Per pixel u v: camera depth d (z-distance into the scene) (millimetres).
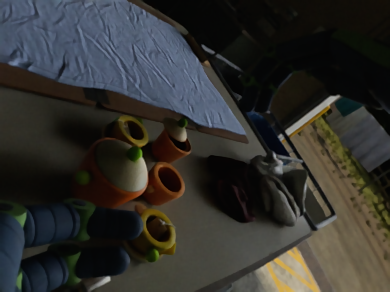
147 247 319
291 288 2253
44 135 341
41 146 328
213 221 492
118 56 589
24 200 271
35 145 322
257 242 553
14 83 338
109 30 635
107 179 281
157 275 336
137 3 924
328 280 2900
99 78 487
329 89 260
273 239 609
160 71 697
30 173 295
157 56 744
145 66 652
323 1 3069
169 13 3609
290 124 3188
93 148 293
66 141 363
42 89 371
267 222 638
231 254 469
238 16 3396
